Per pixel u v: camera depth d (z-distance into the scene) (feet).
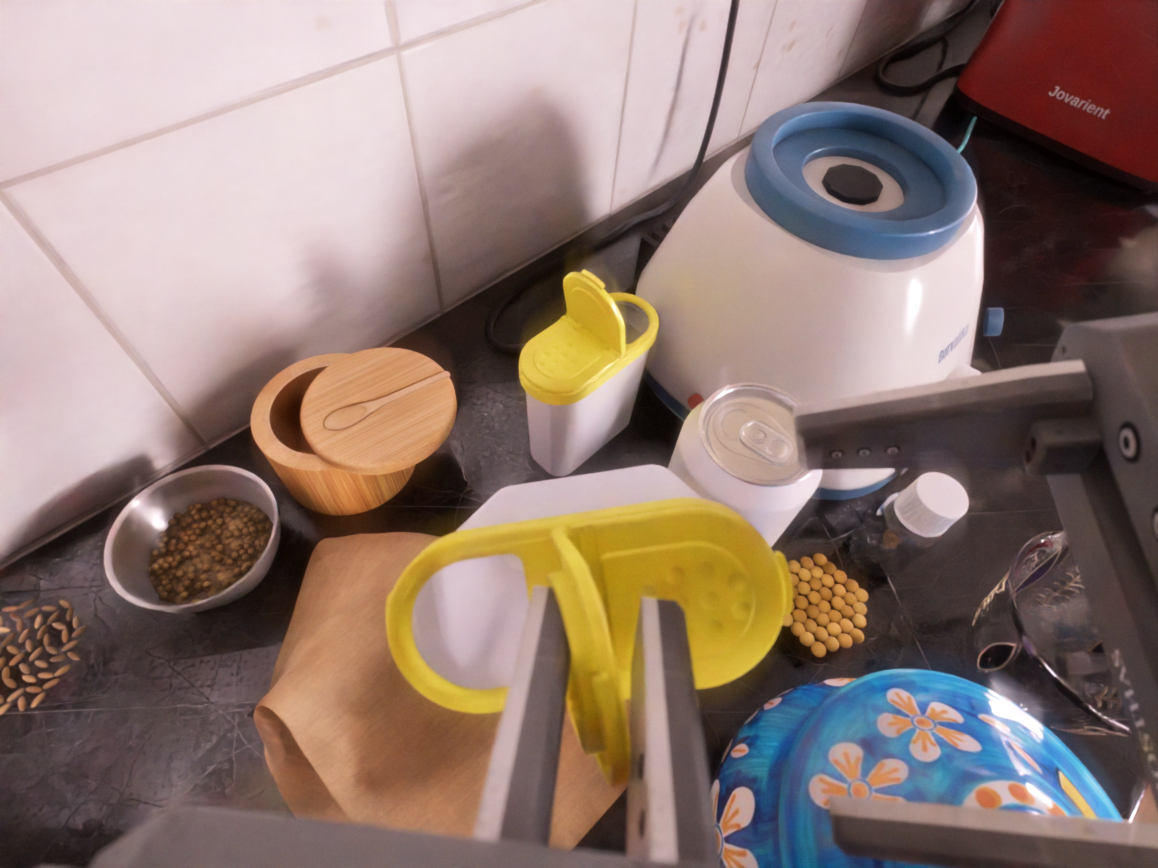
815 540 1.393
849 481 1.312
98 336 1.095
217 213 1.105
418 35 1.160
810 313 1.115
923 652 1.272
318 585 1.219
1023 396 0.452
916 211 1.127
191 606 1.089
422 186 1.385
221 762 1.082
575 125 1.610
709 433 0.914
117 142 0.936
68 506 1.268
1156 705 0.407
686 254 1.256
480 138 1.416
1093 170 2.266
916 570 1.370
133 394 1.212
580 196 1.814
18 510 1.198
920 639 1.286
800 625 1.224
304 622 1.178
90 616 1.200
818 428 0.511
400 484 1.370
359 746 0.973
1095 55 2.087
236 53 0.972
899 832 0.359
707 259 1.212
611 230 1.929
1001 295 1.886
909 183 1.173
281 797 1.060
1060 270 1.968
